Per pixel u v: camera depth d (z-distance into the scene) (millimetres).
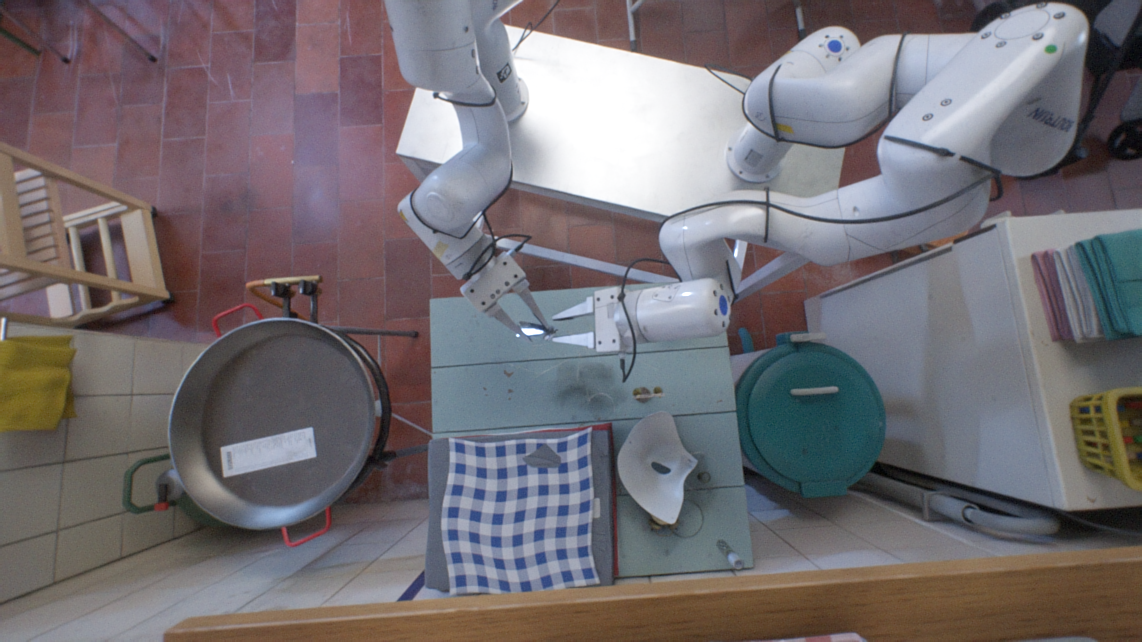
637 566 839
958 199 436
